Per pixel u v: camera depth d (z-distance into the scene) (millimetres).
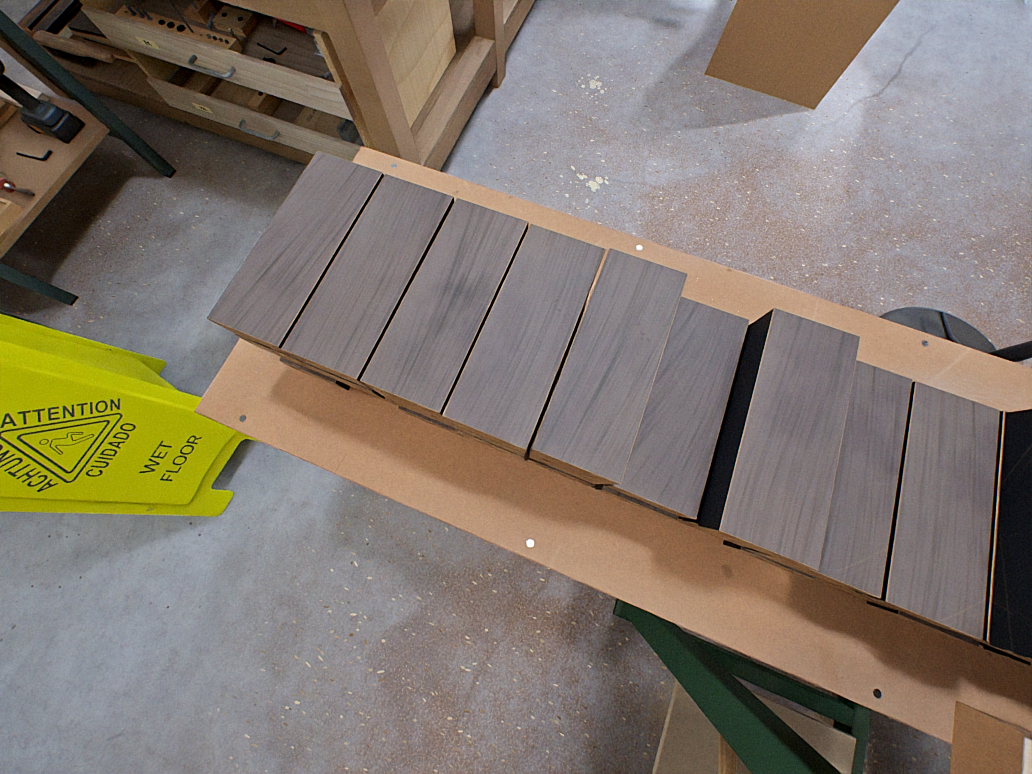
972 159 1220
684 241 1150
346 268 271
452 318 260
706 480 258
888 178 1203
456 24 1190
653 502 255
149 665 870
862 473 258
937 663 300
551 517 332
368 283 268
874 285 1105
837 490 255
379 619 891
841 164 1219
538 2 1427
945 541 246
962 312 1081
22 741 834
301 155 1125
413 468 344
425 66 1046
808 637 306
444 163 1235
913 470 258
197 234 1173
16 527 952
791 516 225
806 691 676
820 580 301
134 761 822
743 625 309
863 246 1140
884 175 1207
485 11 1107
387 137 892
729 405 270
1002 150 1228
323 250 275
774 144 1242
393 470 344
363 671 863
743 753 401
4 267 957
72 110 1074
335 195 288
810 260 1129
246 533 943
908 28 1375
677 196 1193
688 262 396
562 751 820
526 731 831
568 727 832
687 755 644
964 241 1141
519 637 878
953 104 1280
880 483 256
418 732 832
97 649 879
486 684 854
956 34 1365
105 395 652
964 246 1137
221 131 1171
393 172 430
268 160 1245
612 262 270
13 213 974
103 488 699
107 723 841
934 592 238
